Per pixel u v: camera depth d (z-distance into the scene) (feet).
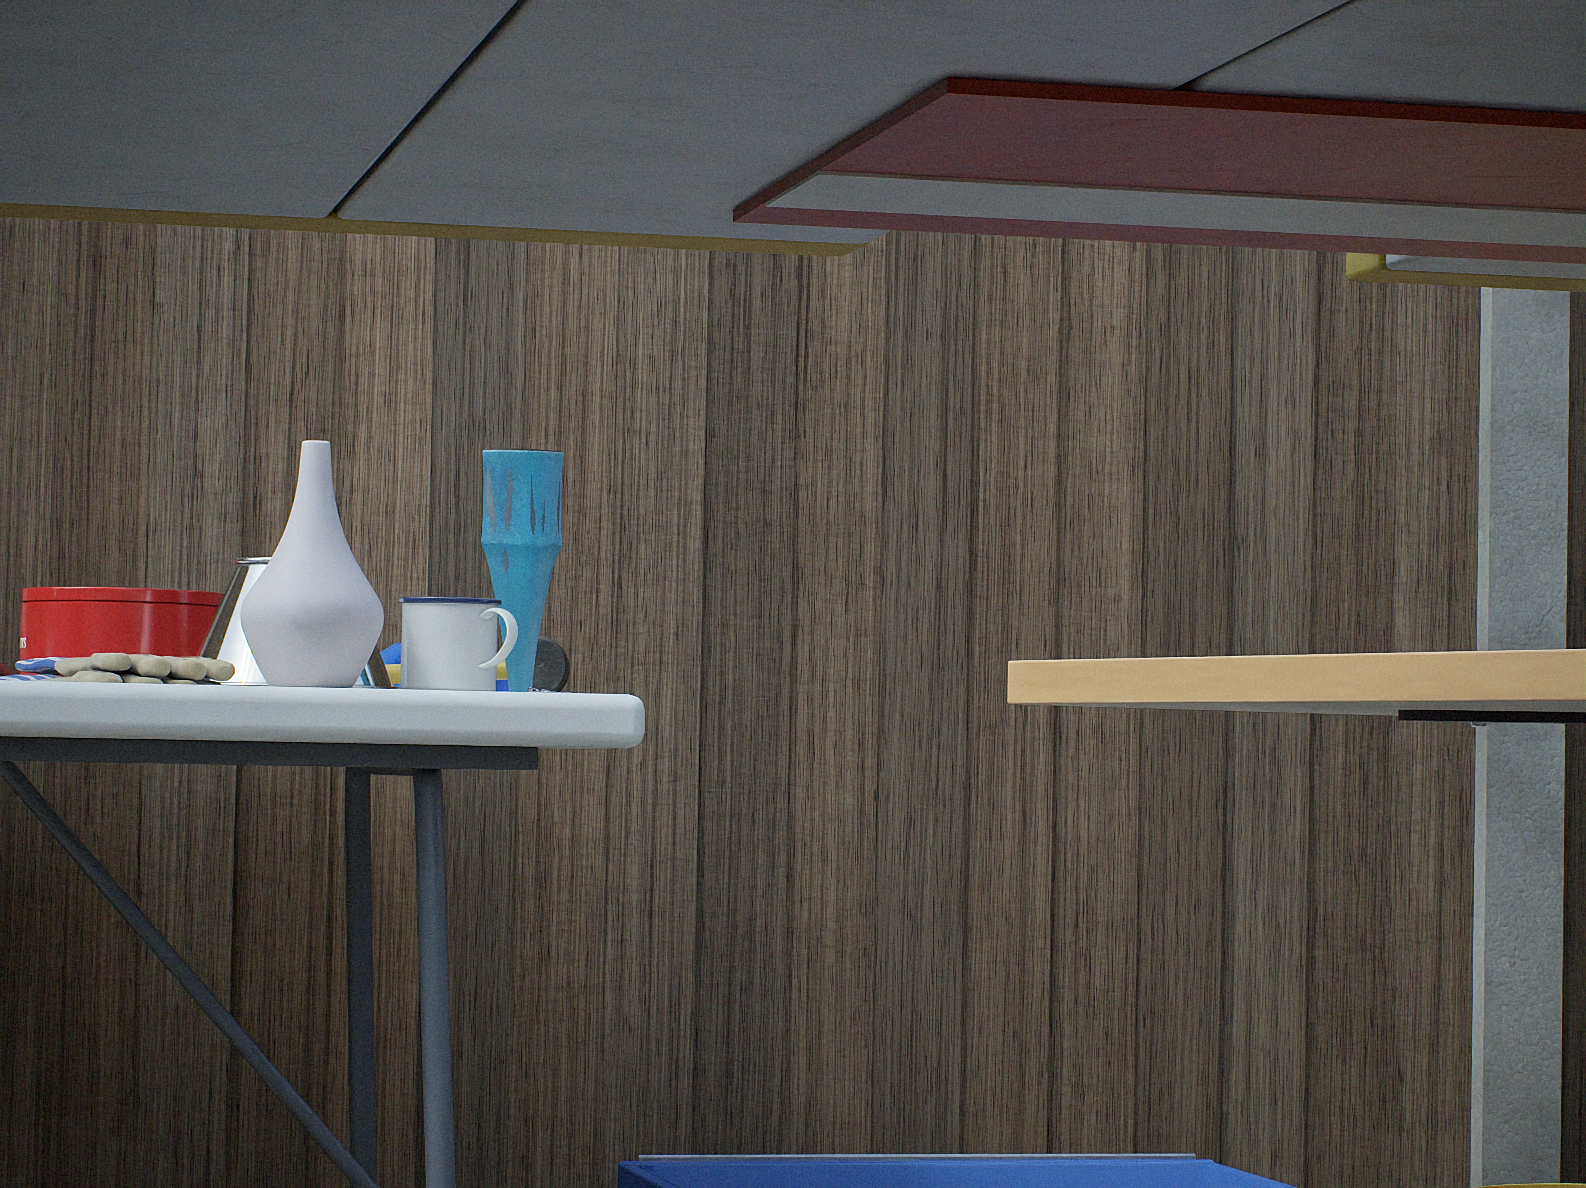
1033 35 2.715
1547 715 7.469
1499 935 14.368
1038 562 14.140
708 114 3.069
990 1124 14.035
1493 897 14.368
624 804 13.794
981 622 14.095
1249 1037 14.255
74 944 13.370
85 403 13.441
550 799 13.739
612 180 3.425
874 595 14.013
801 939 13.914
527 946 13.704
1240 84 2.892
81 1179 13.348
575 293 13.820
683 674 13.849
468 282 13.740
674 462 13.870
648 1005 13.784
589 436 13.812
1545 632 14.447
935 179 3.288
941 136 3.080
